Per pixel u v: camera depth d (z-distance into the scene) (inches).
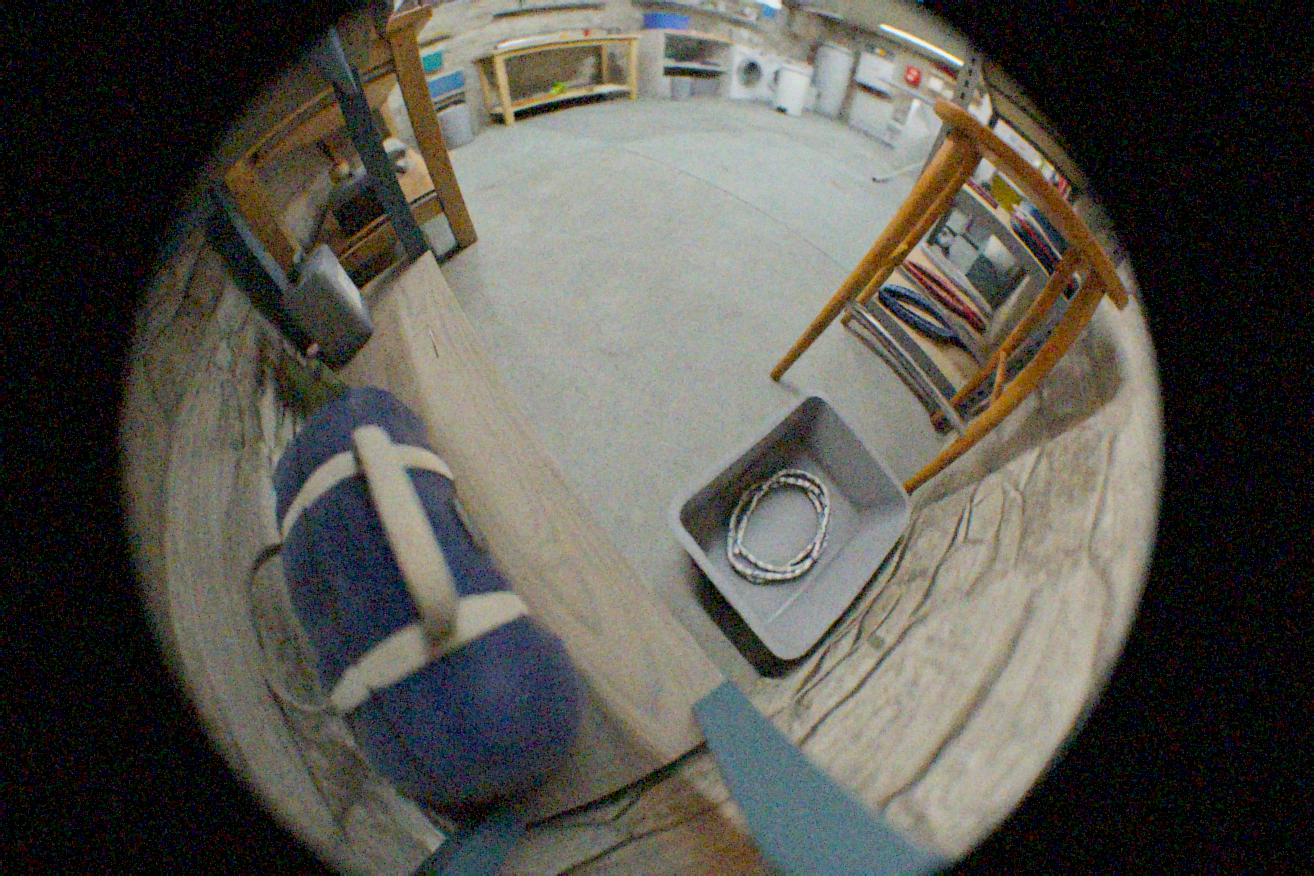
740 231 35.86
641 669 13.49
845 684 11.11
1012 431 12.50
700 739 11.90
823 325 19.68
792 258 34.08
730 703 10.65
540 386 26.50
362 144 11.80
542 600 14.71
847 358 28.20
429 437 17.91
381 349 20.85
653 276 31.65
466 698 6.60
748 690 17.45
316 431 9.42
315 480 8.36
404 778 4.53
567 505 16.54
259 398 13.17
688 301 30.24
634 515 22.65
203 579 3.79
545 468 17.26
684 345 28.11
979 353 16.51
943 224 30.02
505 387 19.17
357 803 3.83
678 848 6.04
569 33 49.35
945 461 15.63
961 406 22.84
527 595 14.77
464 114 51.44
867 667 10.94
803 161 52.59
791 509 22.62
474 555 10.75
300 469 8.66
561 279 31.58
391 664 6.28
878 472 18.96
